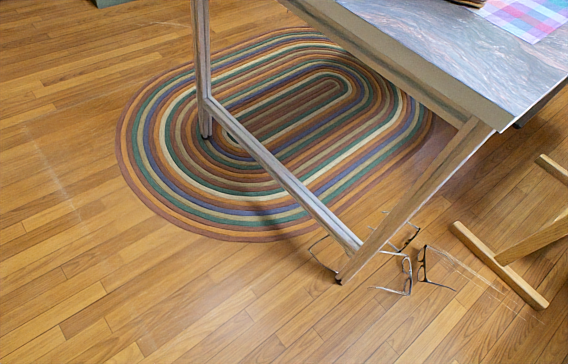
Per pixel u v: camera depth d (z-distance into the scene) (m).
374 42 0.538
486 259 1.160
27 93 1.384
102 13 1.759
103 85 1.460
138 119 1.365
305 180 1.286
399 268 1.129
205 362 0.908
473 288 1.118
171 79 1.523
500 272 1.138
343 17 0.559
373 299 1.059
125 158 1.248
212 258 1.075
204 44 1.010
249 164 1.299
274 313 1.000
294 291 1.044
